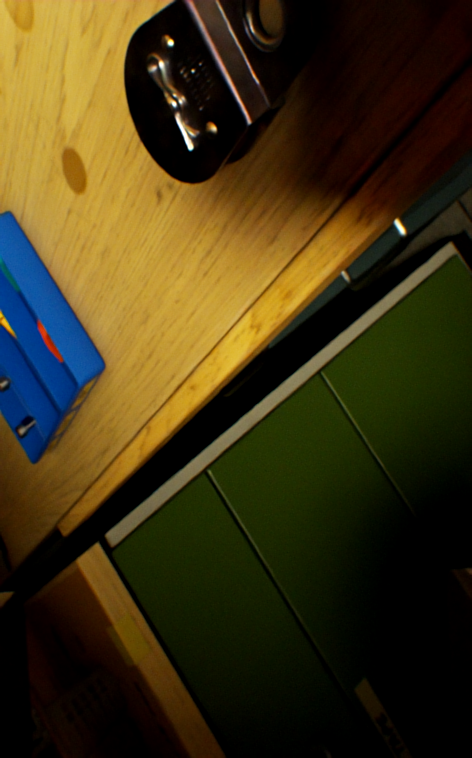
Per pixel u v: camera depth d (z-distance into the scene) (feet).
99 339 2.177
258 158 1.345
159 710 3.344
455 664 0.332
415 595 3.854
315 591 3.705
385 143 1.125
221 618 3.537
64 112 1.782
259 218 1.412
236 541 3.659
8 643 0.333
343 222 1.260
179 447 5.821
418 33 1.009
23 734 0.347
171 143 1.330
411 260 5.405
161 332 1.883
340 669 3.636
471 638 0.304
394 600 3.813
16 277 2.198
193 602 3.519
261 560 3.687
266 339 1.628
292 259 1.416
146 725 3.620
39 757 4.884
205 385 1.838
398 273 5.549
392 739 3.616
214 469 3.726
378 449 4.022
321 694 3.577
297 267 1.396
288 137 1.267
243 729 3.431
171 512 3.605
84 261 2.036
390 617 3.782
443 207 4.417
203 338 1.745
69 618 3.887
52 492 3.175
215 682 3.451
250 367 2.565
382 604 3.788
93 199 1.855
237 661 3.505
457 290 4.465
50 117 1.841
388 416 4.095
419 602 3.849
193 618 3.500
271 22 1.190
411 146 1.096
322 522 3.815
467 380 4.309
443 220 5.055
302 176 1.281
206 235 1.563
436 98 1.049
